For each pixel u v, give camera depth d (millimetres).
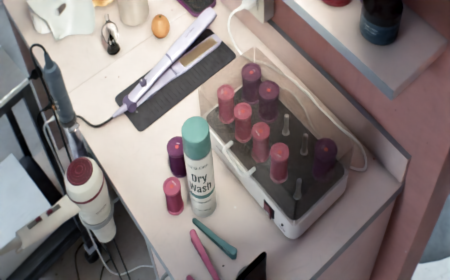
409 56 820
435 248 1952
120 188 1127
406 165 1060
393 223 1216
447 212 2028
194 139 925
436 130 958
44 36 1388
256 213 1082
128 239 2046
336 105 1180
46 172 2225
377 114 1091
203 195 1030
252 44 1332
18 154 2281
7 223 1724
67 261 2004
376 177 1114
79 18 1379
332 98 1181
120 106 1241
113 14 1417
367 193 1095
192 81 1271
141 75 1294
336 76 1156
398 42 837
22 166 1972
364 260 1246
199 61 1302
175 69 1274
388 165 1112
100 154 1176
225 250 1038
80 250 2027
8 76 1358
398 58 818
